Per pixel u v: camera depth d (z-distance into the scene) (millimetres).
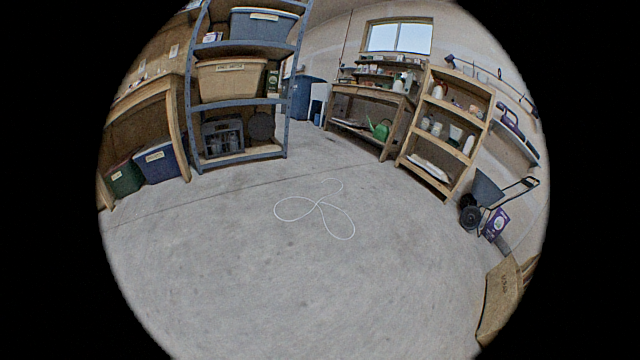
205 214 505
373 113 1925
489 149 650
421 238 644
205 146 687
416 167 1243
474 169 885
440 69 623
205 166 715
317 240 558
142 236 211
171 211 423
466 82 513
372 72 1490
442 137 1164
